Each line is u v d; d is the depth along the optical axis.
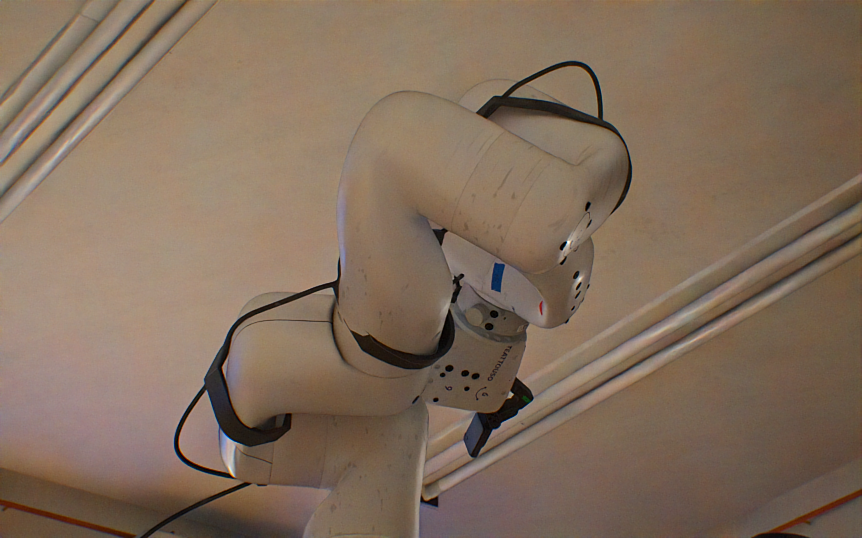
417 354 1.321
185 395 4.392
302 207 3.693
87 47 3.141
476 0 3.144
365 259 1.252
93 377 4.307
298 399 1.344
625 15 3.185
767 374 4.340
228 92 3.360
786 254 3.759
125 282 3.936
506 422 4.399
